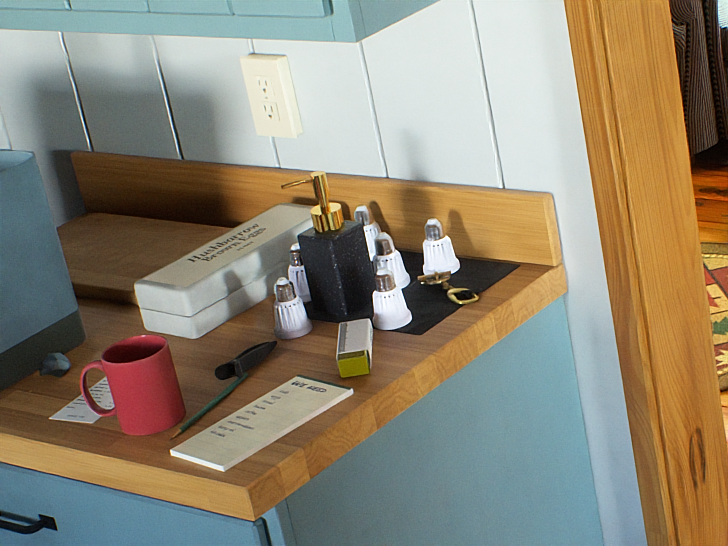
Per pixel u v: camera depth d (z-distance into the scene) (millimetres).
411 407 2409
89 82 3031
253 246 2663
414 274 2663
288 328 2530
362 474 2349
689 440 2703
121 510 2376
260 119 2810
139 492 2295
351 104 2724
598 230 2562
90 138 3096
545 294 2593
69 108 3087
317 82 2743
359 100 2711
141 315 2695
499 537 2596
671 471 2675
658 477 2668
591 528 2777
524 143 2571
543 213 2575
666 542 2713
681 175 2598
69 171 3157
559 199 2578
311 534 2287
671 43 2547
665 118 2547
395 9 2289
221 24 2356
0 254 2500
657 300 2589
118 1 2414
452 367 2449
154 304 2601
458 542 2523
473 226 2659
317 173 2523
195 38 2849
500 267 2634
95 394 2475
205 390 2431
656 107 2527
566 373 2675
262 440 2259
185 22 2392
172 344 2583
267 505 2204
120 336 2639
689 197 2621
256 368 2466
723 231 5045
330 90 2735
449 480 2491
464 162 2648
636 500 2737
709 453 2753
